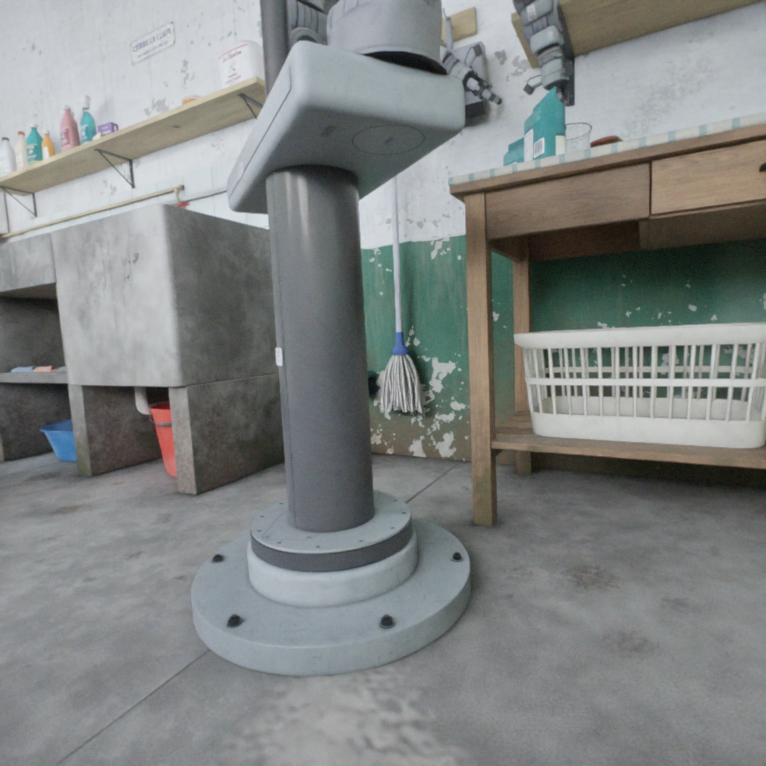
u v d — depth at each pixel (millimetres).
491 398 1183
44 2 2731
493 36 1606
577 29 1361
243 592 853
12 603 943
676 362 1461
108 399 1888
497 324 1709
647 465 1531
